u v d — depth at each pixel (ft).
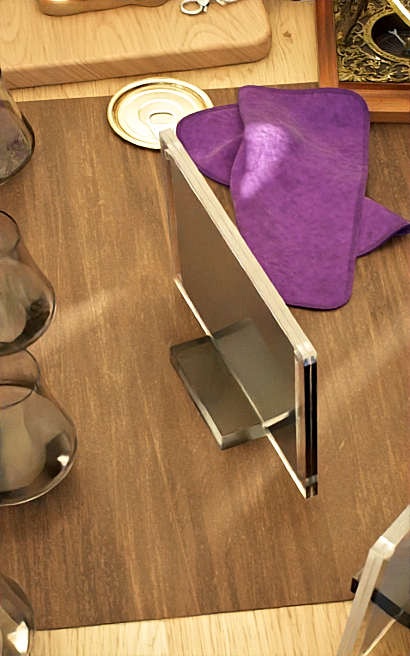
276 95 4.363
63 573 3.440
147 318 3.898
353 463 3.640
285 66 4.501
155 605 3.396
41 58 4.388
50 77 4.402
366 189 4.194
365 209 4.102
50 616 3.374
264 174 4.150
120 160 4.242
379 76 4.320
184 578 3.439
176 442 3.666
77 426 3.688
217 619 3.383
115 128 4.296
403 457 3.653
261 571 3.454
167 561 3.465
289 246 4.037
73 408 3.721
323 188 4.143
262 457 3.645
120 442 3.662
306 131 4.307
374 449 3.666
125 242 4.056
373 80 4.311
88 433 3.676
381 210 4.088
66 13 4.497
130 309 3.915
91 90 4.420
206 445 3.662
